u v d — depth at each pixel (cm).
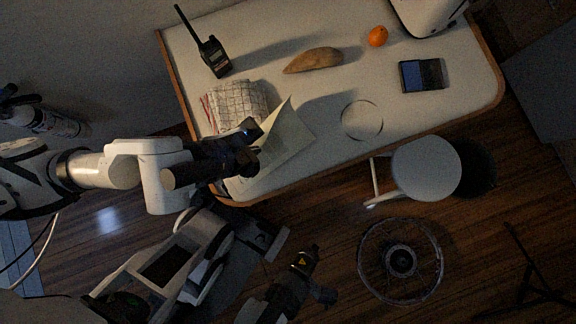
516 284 136.4
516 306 124.1
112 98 98.0
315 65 71.0
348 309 134.5
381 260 136.5
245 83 69.9
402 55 74.7
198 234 76.7
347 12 76.6
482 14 152.4
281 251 138.4
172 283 62.2
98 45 72.9
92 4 61.3
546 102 132.0
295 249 138.5
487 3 145.3
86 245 138.7
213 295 119.3
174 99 115.4
